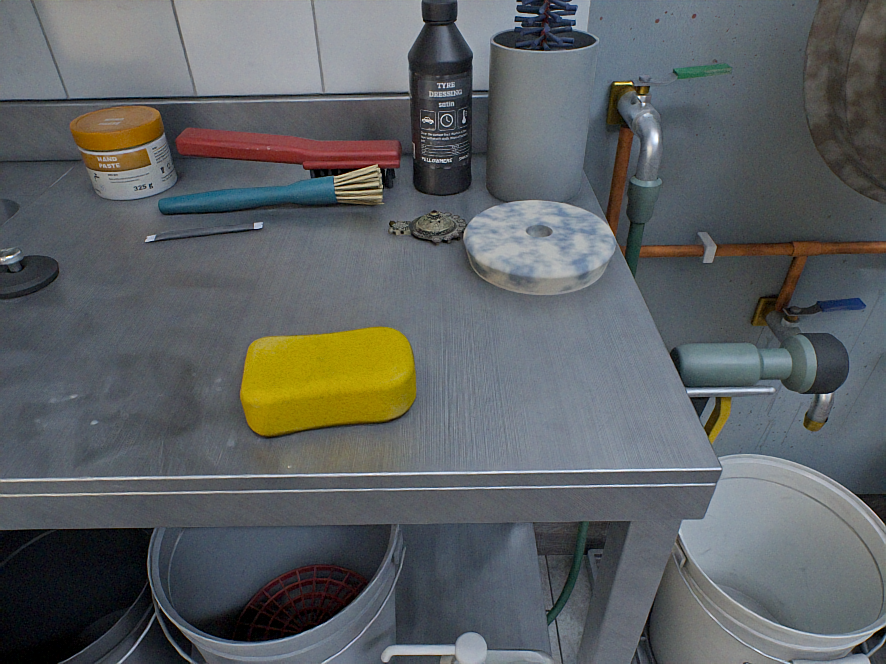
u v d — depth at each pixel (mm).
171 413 414
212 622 904
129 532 945
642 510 392
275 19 682
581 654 591
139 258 577
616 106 732
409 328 484
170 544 796
